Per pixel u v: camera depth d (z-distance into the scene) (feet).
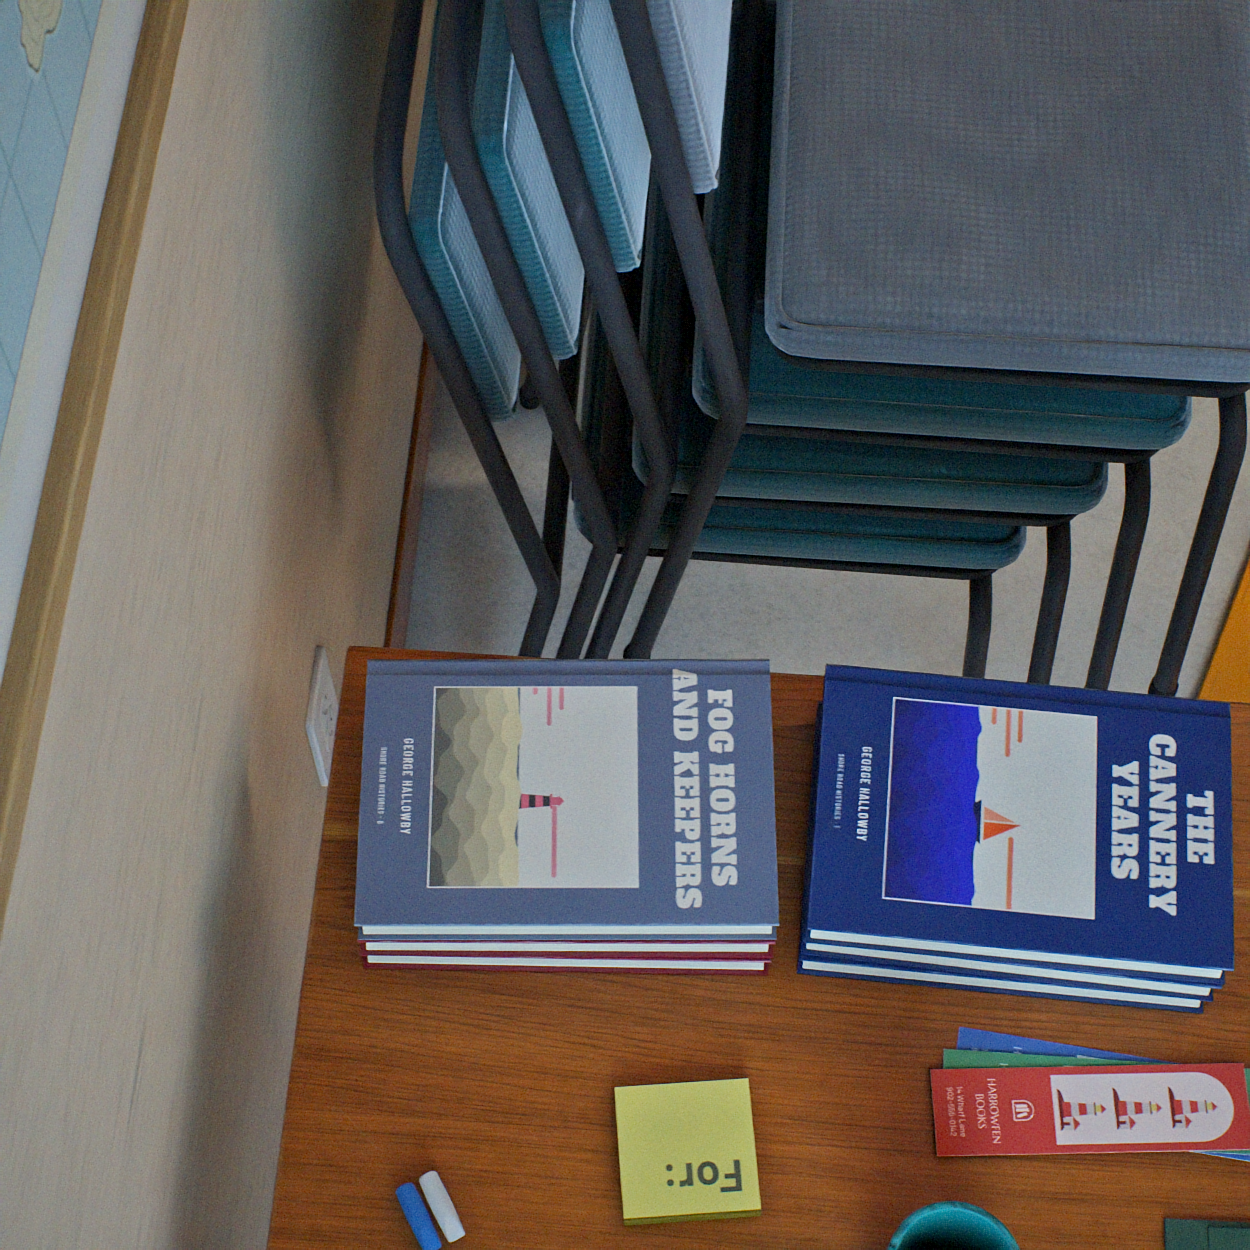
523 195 4.868
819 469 5.778
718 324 5.032
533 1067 4.431
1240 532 7.795
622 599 6.192
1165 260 5.268
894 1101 4.401
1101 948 4.280
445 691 4.518
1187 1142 4.353
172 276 4.069
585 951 4.442
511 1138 4.369
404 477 7.492
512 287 4.958
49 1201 3.618
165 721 4.239
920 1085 4.415
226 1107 5.069
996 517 5.887
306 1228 4.291
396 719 4.491
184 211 4.129
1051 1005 4.487
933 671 7.559
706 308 4.975
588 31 4.564
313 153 5.413
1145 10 5.619
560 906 4.318
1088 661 7.576
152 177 3.546
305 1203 4.313
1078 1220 4.298
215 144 4.347
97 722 3.743
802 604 7.671
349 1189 4.325
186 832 4.481
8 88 2.940
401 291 7.128
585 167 4.748
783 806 4.676
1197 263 5.273
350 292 6.113
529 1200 4.316
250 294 4.776
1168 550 7.764
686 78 4.466
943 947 4.351
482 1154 4.355
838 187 5.348
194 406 4.316
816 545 6.061
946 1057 4.433
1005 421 5.491
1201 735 4.476
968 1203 4.022
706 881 4.340
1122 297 5.227
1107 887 4.334
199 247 4.270
